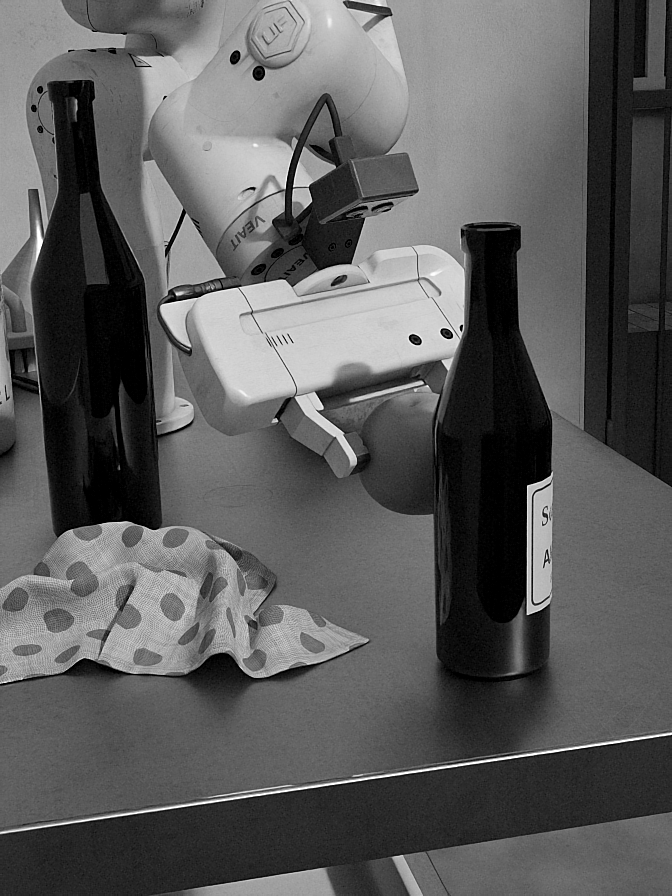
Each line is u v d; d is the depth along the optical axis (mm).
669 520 930
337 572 860
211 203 815
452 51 3085
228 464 1092
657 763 650
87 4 1086
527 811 640
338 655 742
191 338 751
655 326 5959
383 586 835
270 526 947
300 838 617
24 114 2919
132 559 808
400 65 903
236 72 810
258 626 745
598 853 2124
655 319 6109
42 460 1122
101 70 1104
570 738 645
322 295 794
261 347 751
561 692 691
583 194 3240
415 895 1437
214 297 760
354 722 668
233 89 811
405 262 829
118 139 1112
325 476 1053
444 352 809
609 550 880
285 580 850
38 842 590
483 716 669
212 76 822
